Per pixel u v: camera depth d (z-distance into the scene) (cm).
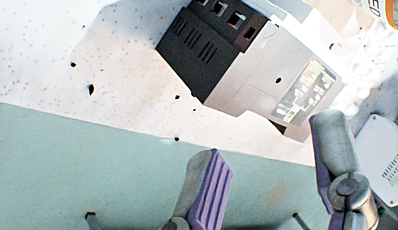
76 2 14.5
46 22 14.3
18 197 132.8
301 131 19.8
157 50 17.9
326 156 9.7
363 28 26.2
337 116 10.9
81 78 17.1
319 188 9.0
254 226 263.1
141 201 174.6
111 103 19.0
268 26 13.7
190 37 16.3
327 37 15.9
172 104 21.2
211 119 23.8
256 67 14.8
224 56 14.4
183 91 21.0
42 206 142.9
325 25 15.3
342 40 16.6
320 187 9.0
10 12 13.1
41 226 150.1
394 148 33.7
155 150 156.8
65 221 156.2
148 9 16.6
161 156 161.2
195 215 10.8
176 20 17.5
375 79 30.7
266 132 27.9
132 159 153.1
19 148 119.6
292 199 267.1
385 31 26.8
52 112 17.3
